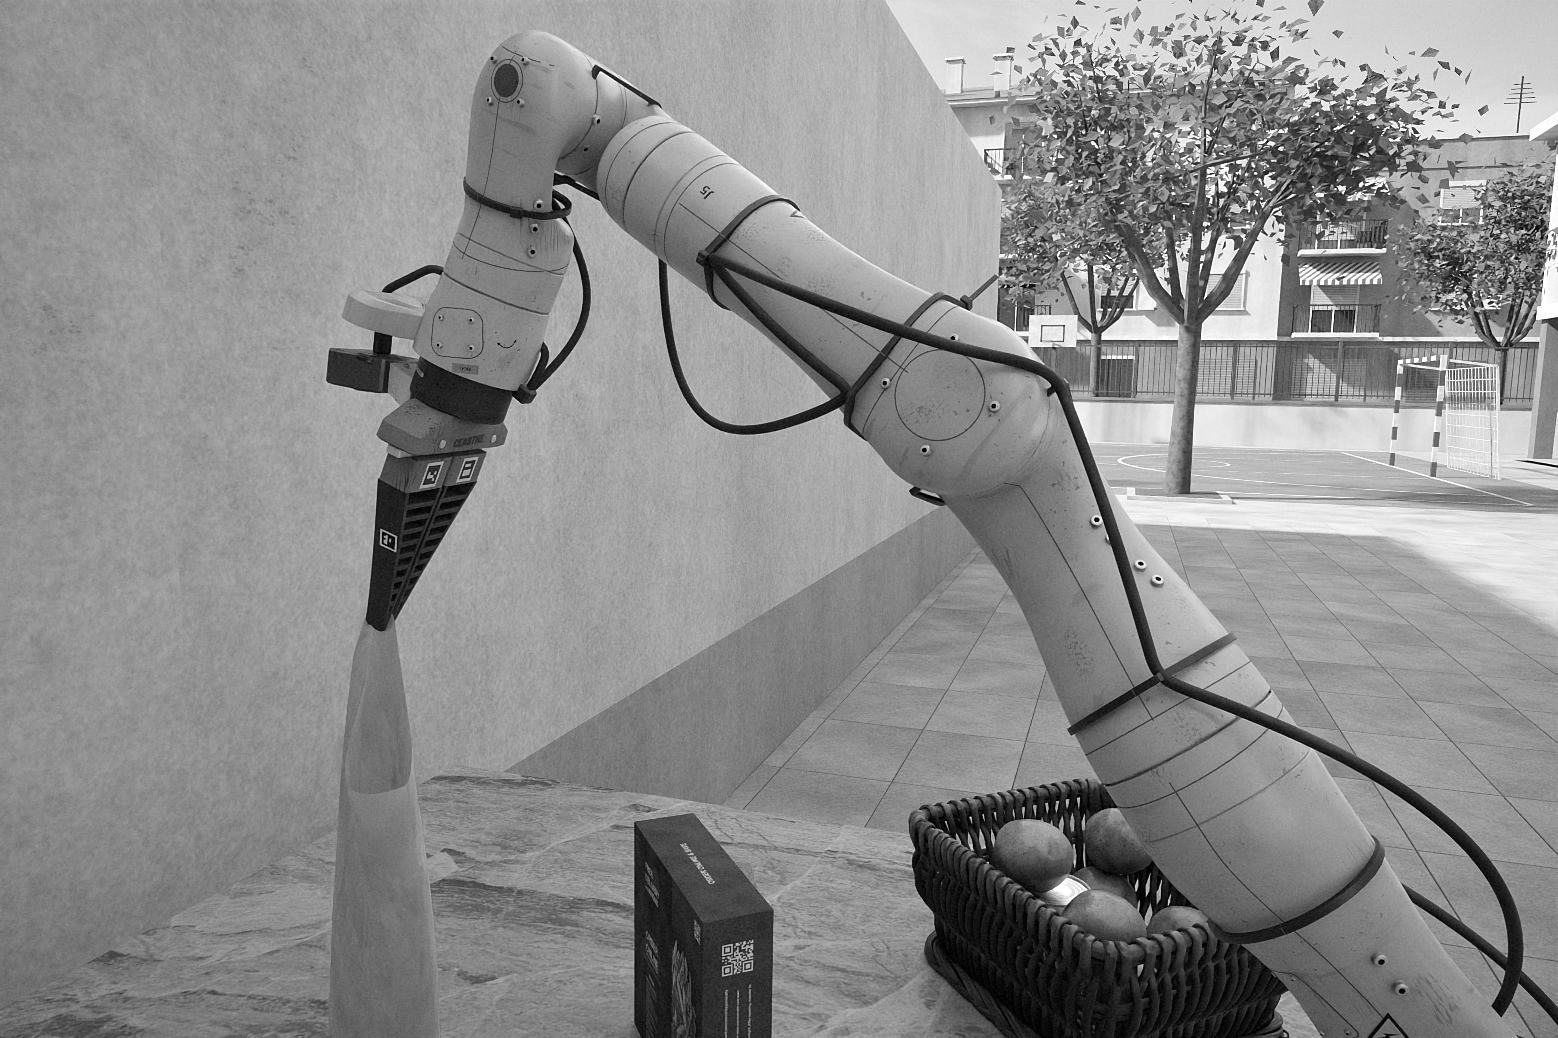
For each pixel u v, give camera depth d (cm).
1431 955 48.3
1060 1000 99.2
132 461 132.6
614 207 60.6
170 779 140.6
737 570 346.8
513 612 218.8
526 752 226.7
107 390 128.9
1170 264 1413.8
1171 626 50.0
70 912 128.0
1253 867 46.5
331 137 162.2
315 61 158.2
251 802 154.2
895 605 600.6
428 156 184.6
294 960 117.3
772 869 141.5
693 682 315.5
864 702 458.4
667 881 93.9
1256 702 48.2
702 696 323.1
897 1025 107.3
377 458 176.2
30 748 122.1
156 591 137.0
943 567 759.8
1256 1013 103.4
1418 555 914.9
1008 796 126.0
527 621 224.2
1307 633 606.6
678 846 98.7
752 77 335.0
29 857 122.7
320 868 139.5
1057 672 53.3
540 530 227.2
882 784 363.8
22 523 119.8
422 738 192.0
